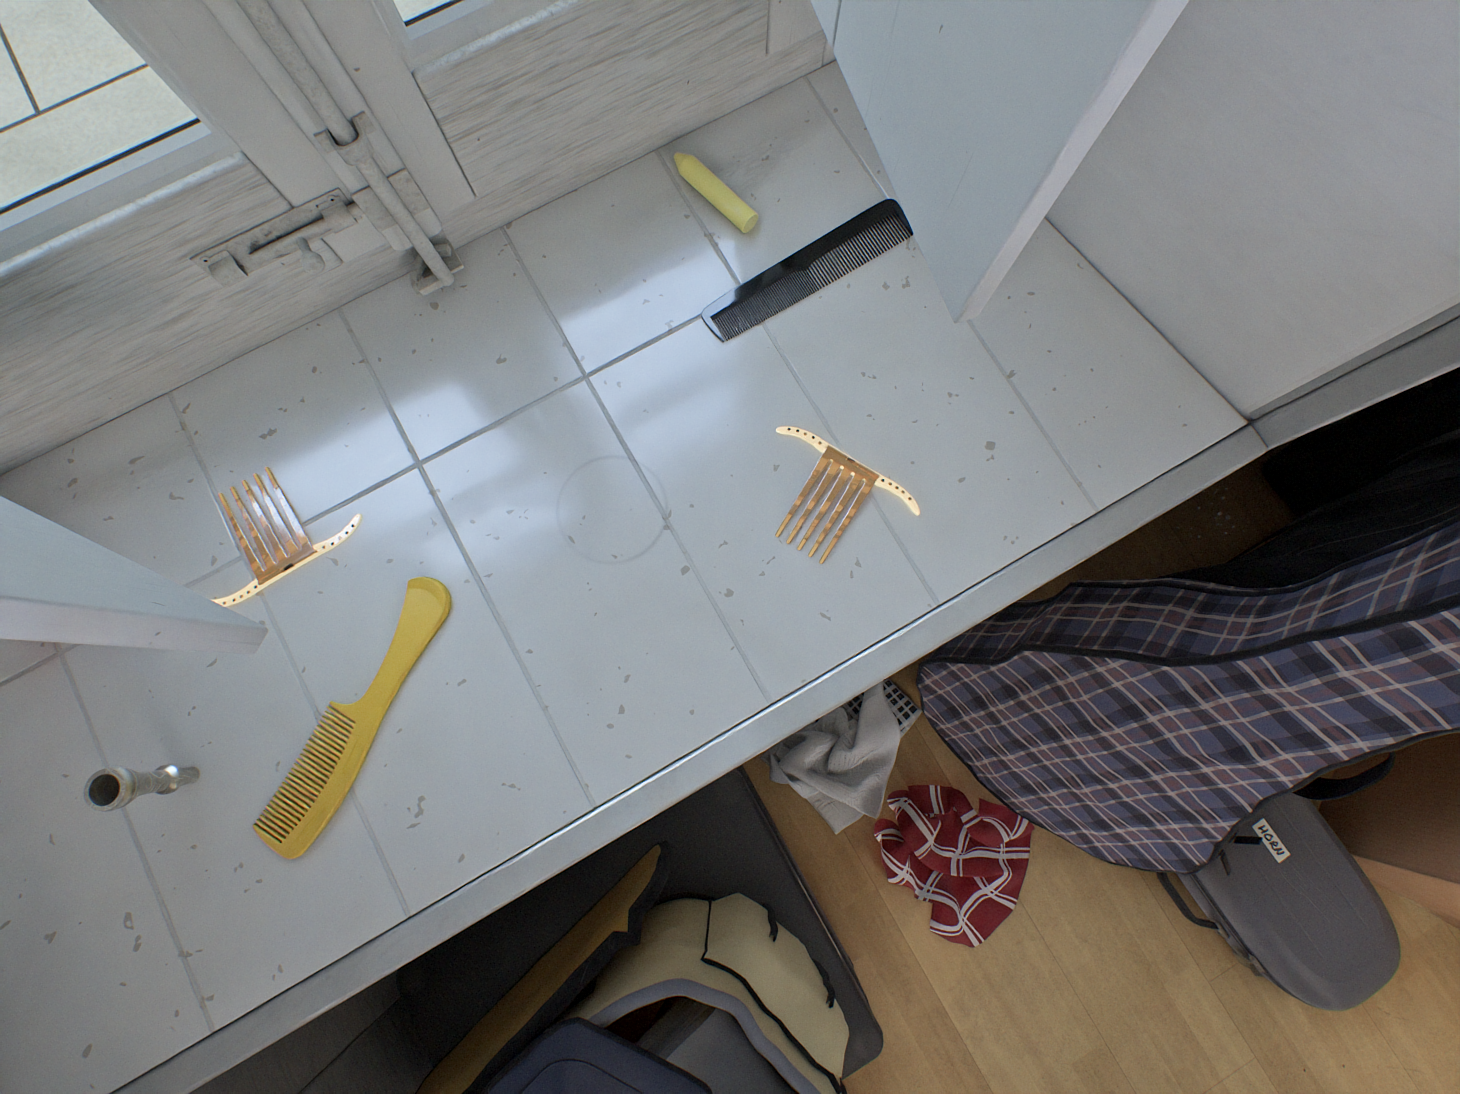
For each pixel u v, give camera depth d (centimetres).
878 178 62.9
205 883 52.4
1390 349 46.7
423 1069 97.4
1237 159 46.6
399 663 54.8
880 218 61.8
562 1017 73.4
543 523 57.3
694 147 63.3
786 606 56.2
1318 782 85.6
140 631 32.0
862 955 121.3
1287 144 43.7
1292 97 41.9
